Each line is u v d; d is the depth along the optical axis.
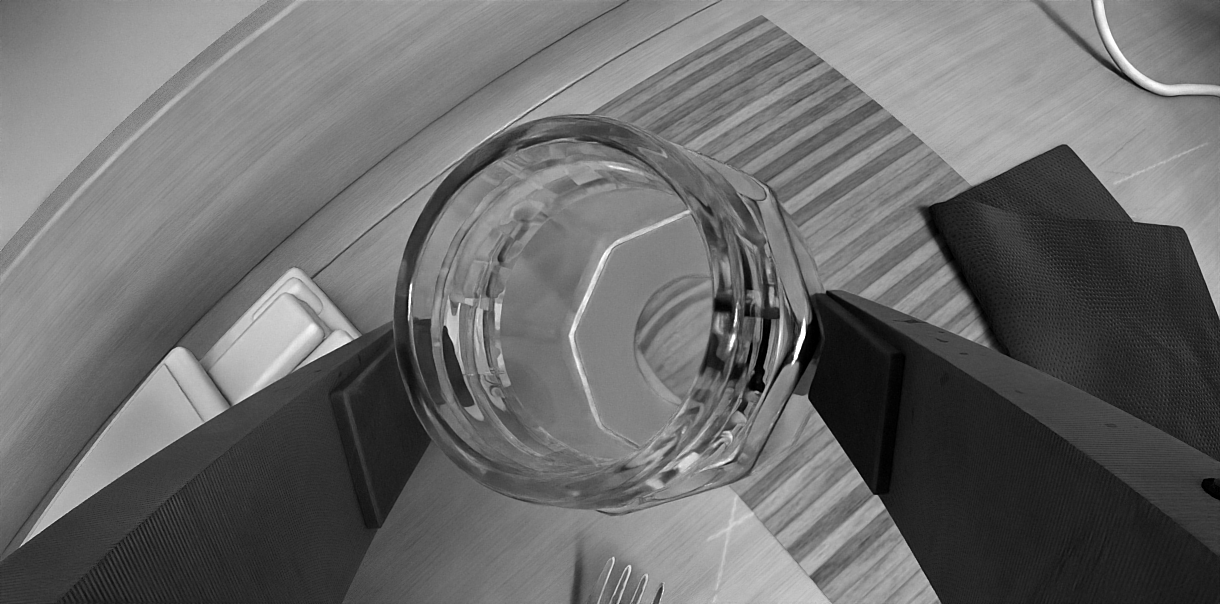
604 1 0.247
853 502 0.235
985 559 0.053
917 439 0.065
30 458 0.222
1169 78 0.249
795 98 0.248
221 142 0.187
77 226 0.168
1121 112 0.247
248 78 0.174
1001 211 0.235
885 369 0.067
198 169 0.189
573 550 0.236
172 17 0.155
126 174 0.168
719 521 0.236
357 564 0.071
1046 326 0.230
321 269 0.248
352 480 0.070
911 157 0.245
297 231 0.250
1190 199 0.243
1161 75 0.250
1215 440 0.232
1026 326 0.228
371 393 0.071
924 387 0.062
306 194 0.237
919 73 0.250
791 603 0.233
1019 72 0.250
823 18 0.253
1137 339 0.234
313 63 0.187
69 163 0.169
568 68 0.253
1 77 0.126
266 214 0.230
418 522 0.238
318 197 0.243
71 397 0.219
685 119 0.248
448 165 0.250
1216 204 0.243
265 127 0.196
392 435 0.078
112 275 0.195
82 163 0.159
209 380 0.186
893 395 0.068
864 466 0.077
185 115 0.168
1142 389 0.233
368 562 0.238
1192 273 0.238
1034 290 0.230
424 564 0.237
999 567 0.051
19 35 0.120
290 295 0.196
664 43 0.253
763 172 0.246
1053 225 0.240
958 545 0.058
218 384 0.193
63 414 0.222
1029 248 0.236
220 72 0.164
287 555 0.055
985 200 0.242
